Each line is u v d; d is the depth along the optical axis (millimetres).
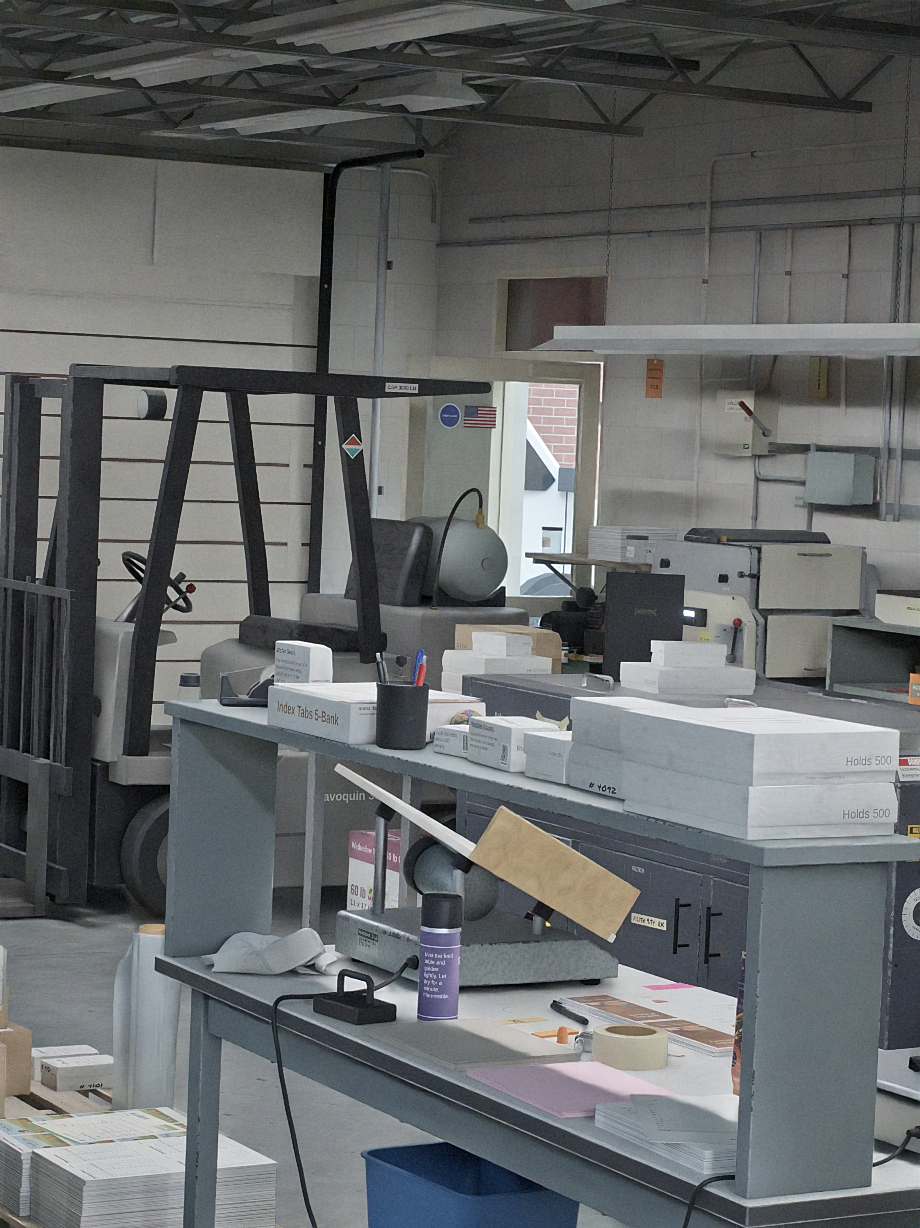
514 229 13750
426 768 4542
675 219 12624
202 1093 5348
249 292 13866
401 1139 7971
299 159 13940
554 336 12312
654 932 7829
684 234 12535
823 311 11738
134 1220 6333
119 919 11178
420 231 14291
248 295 13865
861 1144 3920
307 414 14040
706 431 12421
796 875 3840
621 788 4098
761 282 12093
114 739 11048
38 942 10636
